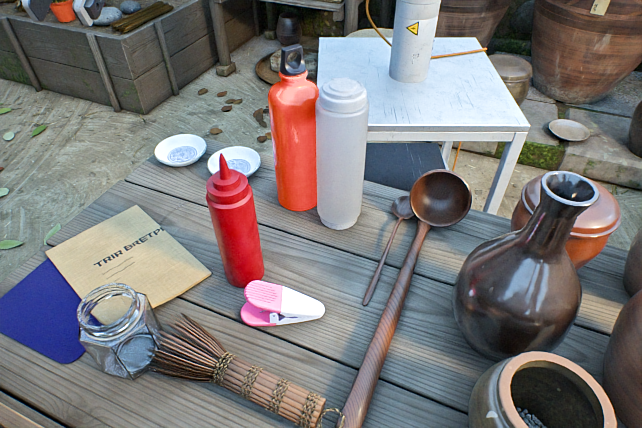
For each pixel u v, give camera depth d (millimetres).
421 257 632
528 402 453
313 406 437
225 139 1923
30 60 2158
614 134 1718
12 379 501
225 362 466
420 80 990
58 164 1797
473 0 1721
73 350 524
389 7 2355
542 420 448
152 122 2031
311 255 637
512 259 427
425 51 943
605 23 1572
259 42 2710
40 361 517
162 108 2125
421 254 637
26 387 494
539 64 1876
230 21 2493
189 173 781
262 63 2453
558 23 1680
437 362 514
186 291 591
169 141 829
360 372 480
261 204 719
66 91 2202
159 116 2070
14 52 2184
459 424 462
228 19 2471
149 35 1963
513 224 583
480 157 1813
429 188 685
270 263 627
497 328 443
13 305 572
